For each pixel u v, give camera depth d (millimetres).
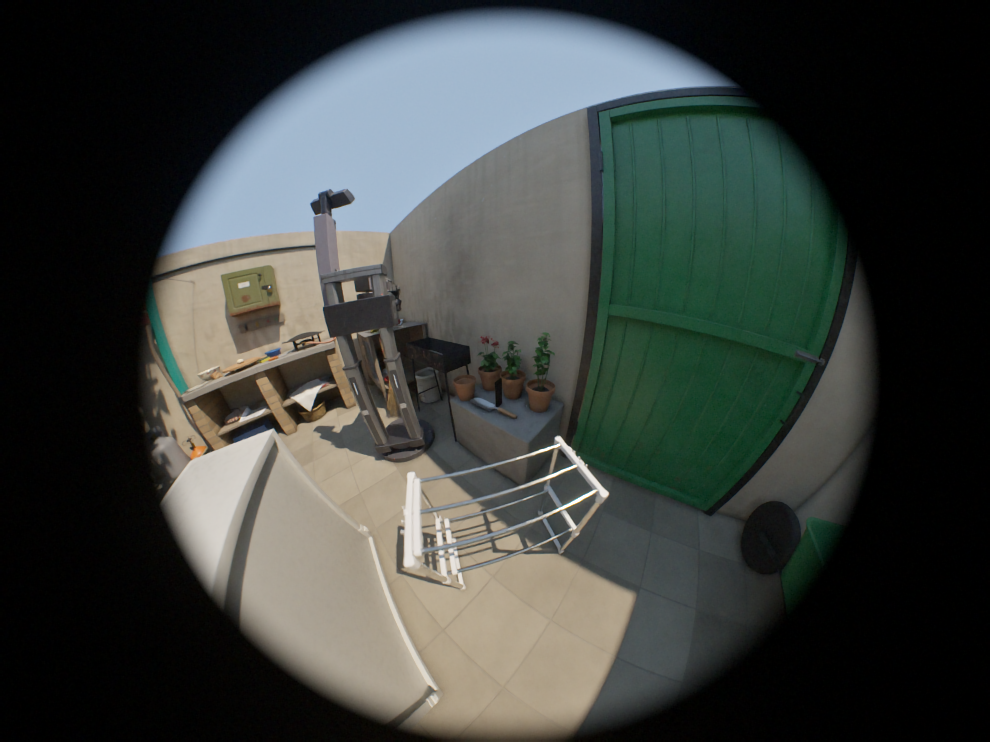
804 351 225
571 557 600
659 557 504
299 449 1020
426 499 481
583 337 883
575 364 964
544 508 852
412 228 1463
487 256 1060
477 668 214
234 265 605
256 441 250
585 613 375
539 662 233
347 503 749
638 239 546
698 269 446
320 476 860
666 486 780
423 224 1337
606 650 234
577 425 1025
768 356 347
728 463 526
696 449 634
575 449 1101
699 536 517
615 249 621
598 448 1024
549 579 521
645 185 425
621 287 671
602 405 925
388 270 1993
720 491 542
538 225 788
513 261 964
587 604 406
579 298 822
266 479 222
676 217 417
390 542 619
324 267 601
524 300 1021
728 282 387
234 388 839
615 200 518
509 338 1194
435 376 1714
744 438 462
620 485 927
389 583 448
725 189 250
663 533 601
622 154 405
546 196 692
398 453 1126
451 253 1248
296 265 1117
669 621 253
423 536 680
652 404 743
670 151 297
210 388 497
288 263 1043
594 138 405
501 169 741
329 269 617
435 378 1787
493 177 792
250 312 861
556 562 587
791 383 288
